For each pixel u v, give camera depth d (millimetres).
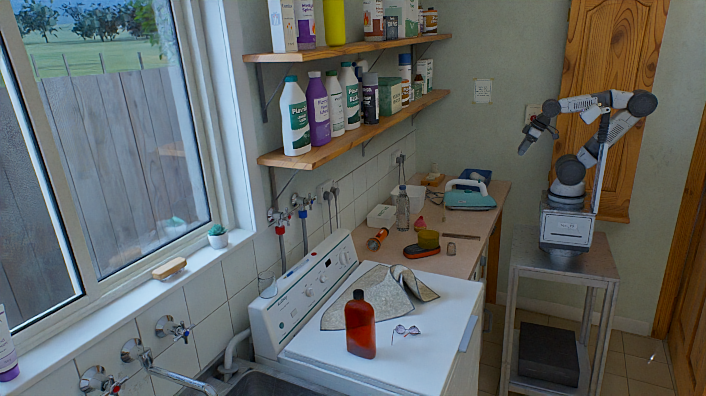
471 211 2327
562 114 2346
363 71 1820
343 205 2054
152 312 1138
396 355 1292
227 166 1423
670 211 2413
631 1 2069
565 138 2379
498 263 2936
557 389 2140
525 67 2480
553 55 2400
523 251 2068
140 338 1117
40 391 913
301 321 1481
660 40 2064
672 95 2234
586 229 1889
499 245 2882
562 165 1928
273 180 1529
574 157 1951
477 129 2715
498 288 3025
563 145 2395
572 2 2160
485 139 2714
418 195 2446
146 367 1070
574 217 1890
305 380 1301
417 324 1421
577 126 2334
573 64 2246
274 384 1336
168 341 1197
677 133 2279
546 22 2362
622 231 2553
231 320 1426
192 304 1260
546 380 2186
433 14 2404
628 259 2591
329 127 1559
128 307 1086
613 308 1866
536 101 2514
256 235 1464
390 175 2562
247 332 1407
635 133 2231
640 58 2124
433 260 1862
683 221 2387
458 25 2559
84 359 988
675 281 2507
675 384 2336
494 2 2438
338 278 1703
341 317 1451
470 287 1604
